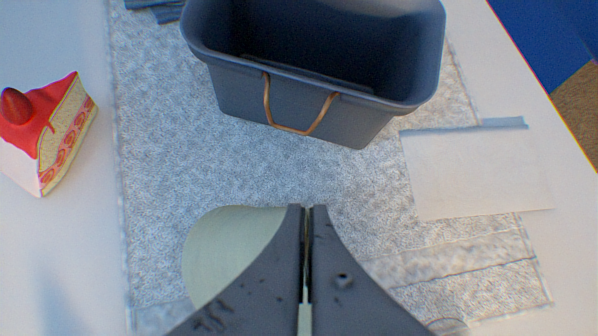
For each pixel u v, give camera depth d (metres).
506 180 0.476
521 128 0.507
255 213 0.210
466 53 0.545
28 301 0.372
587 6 0.753
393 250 0.431
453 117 0.501
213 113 0.461
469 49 0.548
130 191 0.417
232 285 0.078
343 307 0.073
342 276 0.078
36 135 0.361
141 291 0.384
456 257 0.437
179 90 0.465
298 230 0.101
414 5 0.385
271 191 0.437
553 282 0.445
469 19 0.568
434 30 0.369
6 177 0.409
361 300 0.075
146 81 0.464
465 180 0.469
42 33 0.473
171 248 0.402
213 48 0.388
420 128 0.489
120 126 0.441
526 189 0.476
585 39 0.768
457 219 0.453
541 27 0.836
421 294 0.418
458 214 0.454
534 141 0.509
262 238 0.162
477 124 0.502
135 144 0.436
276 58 0.485
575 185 0.493
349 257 0.088
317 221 0.104
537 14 0.837
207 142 0.447
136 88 0.459
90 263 0.391
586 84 1.532
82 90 0.409
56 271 0.384
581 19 0.767
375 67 0.463
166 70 0.473
